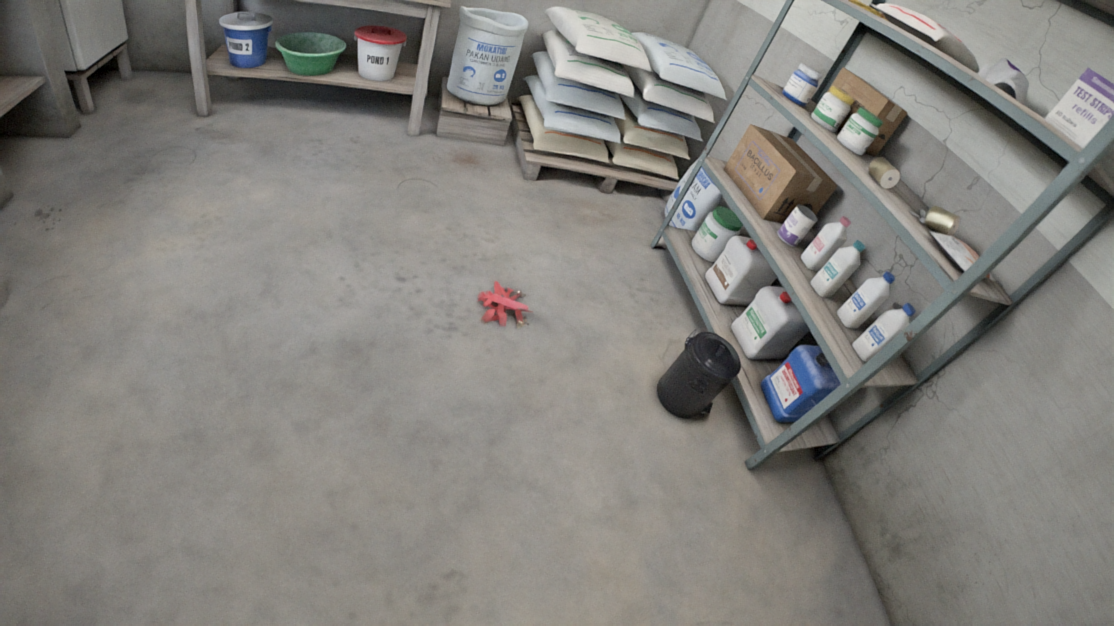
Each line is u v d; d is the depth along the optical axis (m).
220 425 1.143
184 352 1.233
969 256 1.020
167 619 0.800
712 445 1.656
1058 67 0.917
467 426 1.413
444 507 1.225
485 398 1.499
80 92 1.657
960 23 1.187
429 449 1.324
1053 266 0.961
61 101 1.498
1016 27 1.013
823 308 1.458
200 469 1.048
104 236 1.370
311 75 2.101
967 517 1.166
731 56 2.391
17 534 0.748
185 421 1.109
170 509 0.955
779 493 1.599
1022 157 1.054
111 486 0.922
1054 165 0.965
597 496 1.390
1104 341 0.848
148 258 1.386
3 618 0.635
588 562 1.242
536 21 2.535
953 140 1.269
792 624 1.263
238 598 0.894
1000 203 1.131
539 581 1.168
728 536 1.422
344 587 1.003
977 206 1.204
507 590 1.127
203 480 1.034
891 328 1.236
